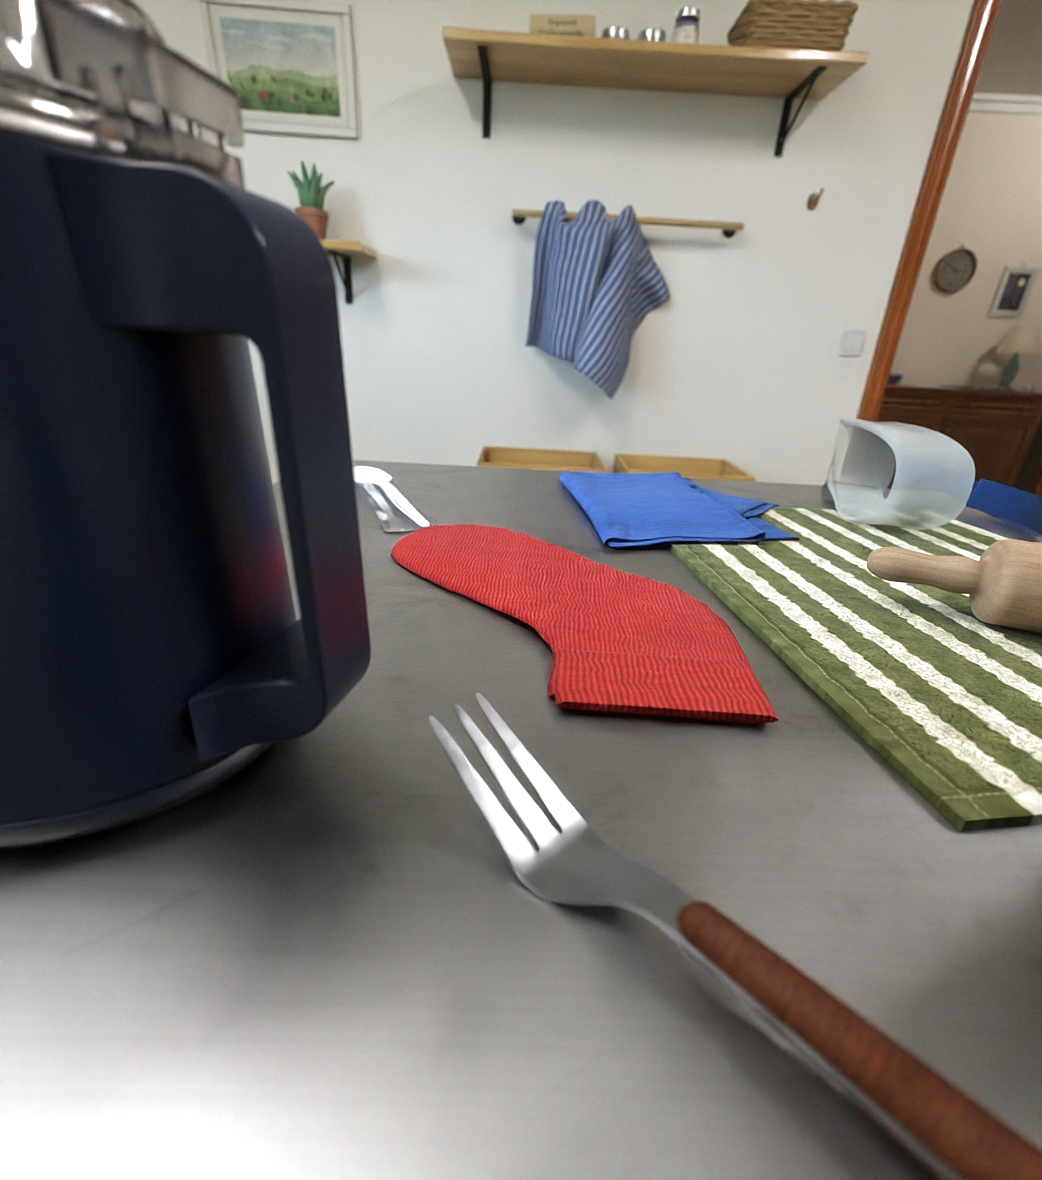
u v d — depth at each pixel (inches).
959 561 10.84
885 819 6.44
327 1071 3.99
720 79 63.00
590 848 5.79
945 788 6.73
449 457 83.50
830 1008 3.96
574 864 5.59
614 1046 4.22
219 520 5.42
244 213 4.05
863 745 7.66
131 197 4.07
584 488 18.13
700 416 81.08
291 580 11.66
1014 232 155.36
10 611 4.45
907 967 4.89
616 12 64.06
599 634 9.69
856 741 7.73
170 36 65.13
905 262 72.75
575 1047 4.20
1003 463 164.06
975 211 153.45
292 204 71.21
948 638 10.41
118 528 4.69
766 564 13.55
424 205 71.19
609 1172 3.59
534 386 79.60
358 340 77.33
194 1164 3.54
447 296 75.20
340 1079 3.95
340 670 5.76
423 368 78.71
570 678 8.38
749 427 81.65
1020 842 6.25
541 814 5.94
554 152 69.01
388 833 5.91
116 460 4.56
